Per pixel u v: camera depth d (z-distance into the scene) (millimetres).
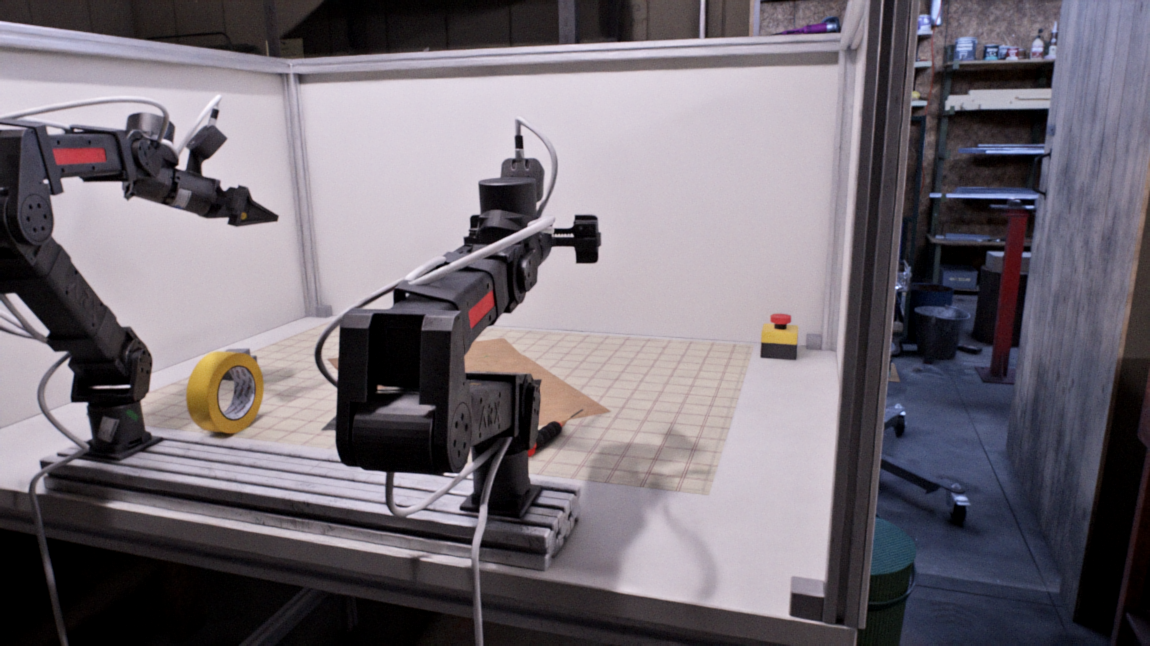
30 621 1773
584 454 1043
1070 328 2363
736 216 1538
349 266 1830
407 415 536
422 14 2244
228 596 2244
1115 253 1944
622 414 1189
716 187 1536
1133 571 1836
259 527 858
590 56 1517
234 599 2229
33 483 895
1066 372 2370
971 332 5064
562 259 1668
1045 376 2624
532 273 785
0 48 1126
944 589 2237
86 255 1286
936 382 4070
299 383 1358
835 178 1438
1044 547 2446
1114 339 1914
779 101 1463
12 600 1736
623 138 1566
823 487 938
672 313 1625
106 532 952
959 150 6104
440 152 1691
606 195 1605
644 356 1496
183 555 908
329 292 1864
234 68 1580
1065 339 2410
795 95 1452
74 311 854
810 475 971
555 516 794
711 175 1533
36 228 765
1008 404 3728
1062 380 2408
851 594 664
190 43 2521
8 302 826
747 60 1462
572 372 1402
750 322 1581
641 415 1184
